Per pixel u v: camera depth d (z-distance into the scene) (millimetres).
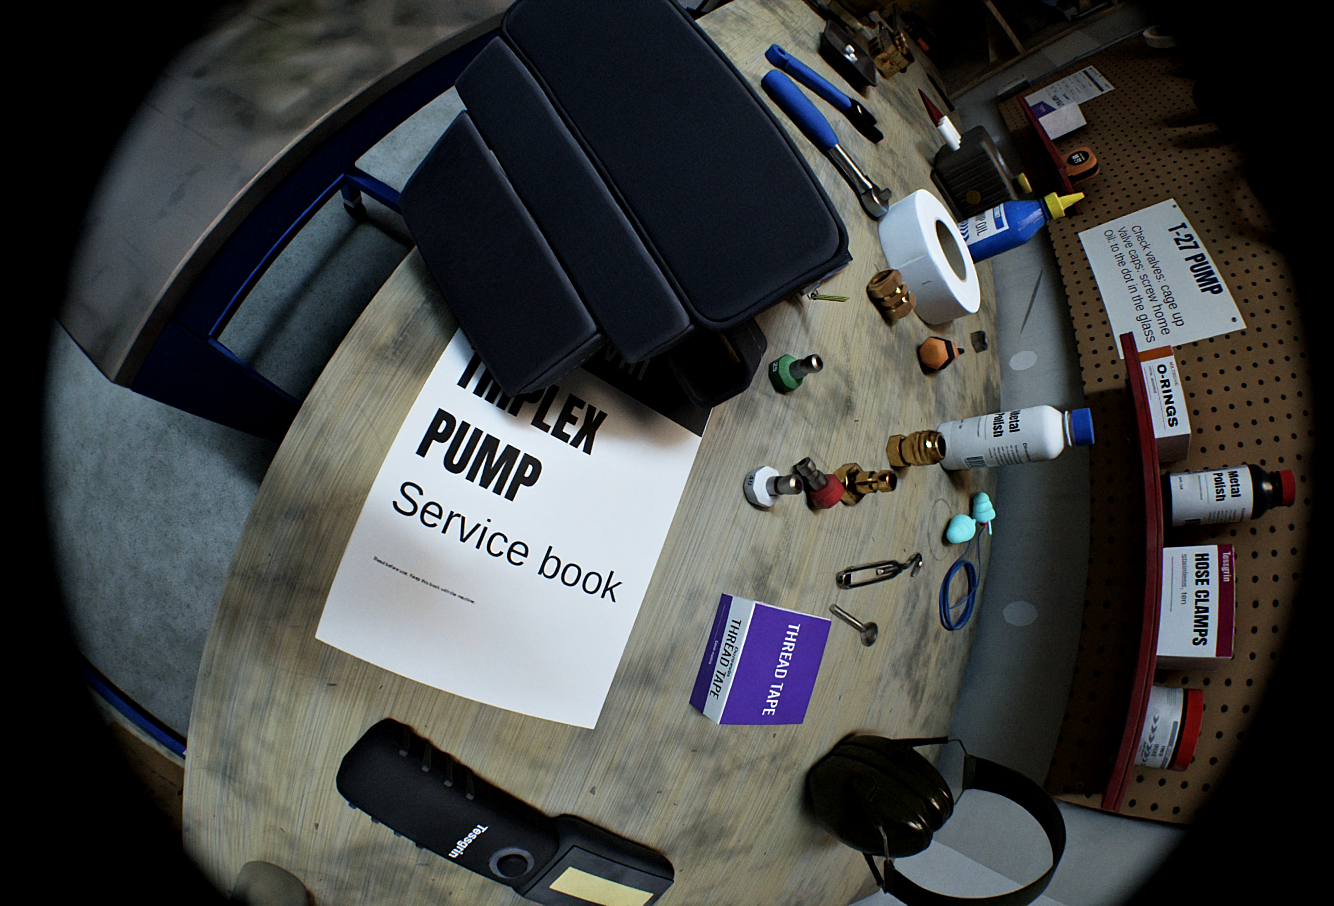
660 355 224
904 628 328
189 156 80
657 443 216
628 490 205
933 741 214
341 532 140
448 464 163
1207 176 230
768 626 209
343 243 824
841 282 335
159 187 72
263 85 97
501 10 169
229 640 103
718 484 240
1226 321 219
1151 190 335
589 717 178
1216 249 231
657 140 103
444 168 122
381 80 134
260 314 700
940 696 363
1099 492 341
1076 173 436
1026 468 463
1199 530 215
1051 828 126
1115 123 405
